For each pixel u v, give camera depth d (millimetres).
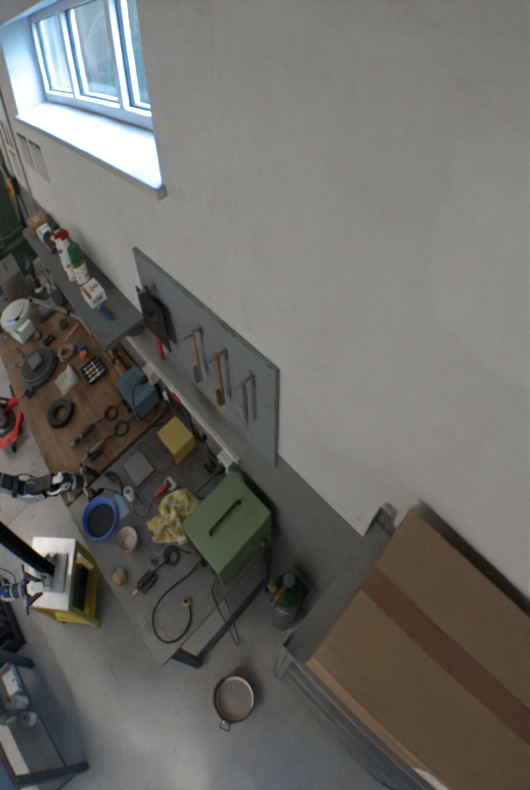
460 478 640
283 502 1426
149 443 1847
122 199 1151
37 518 2472
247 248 789
